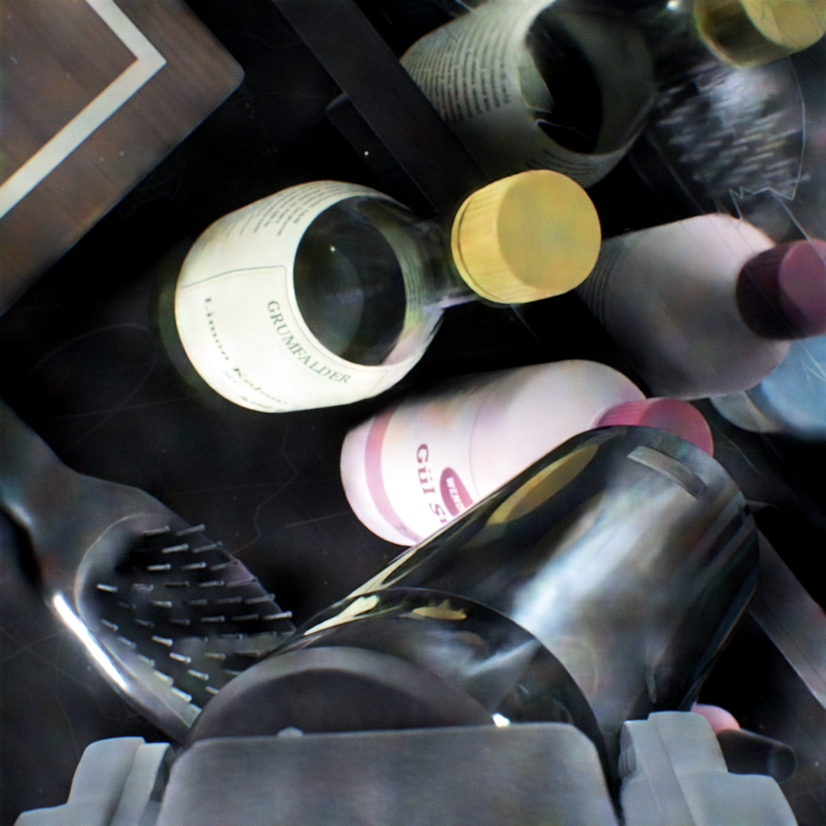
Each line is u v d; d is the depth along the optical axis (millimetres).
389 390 625
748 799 196
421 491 569
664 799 199
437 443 556
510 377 542
